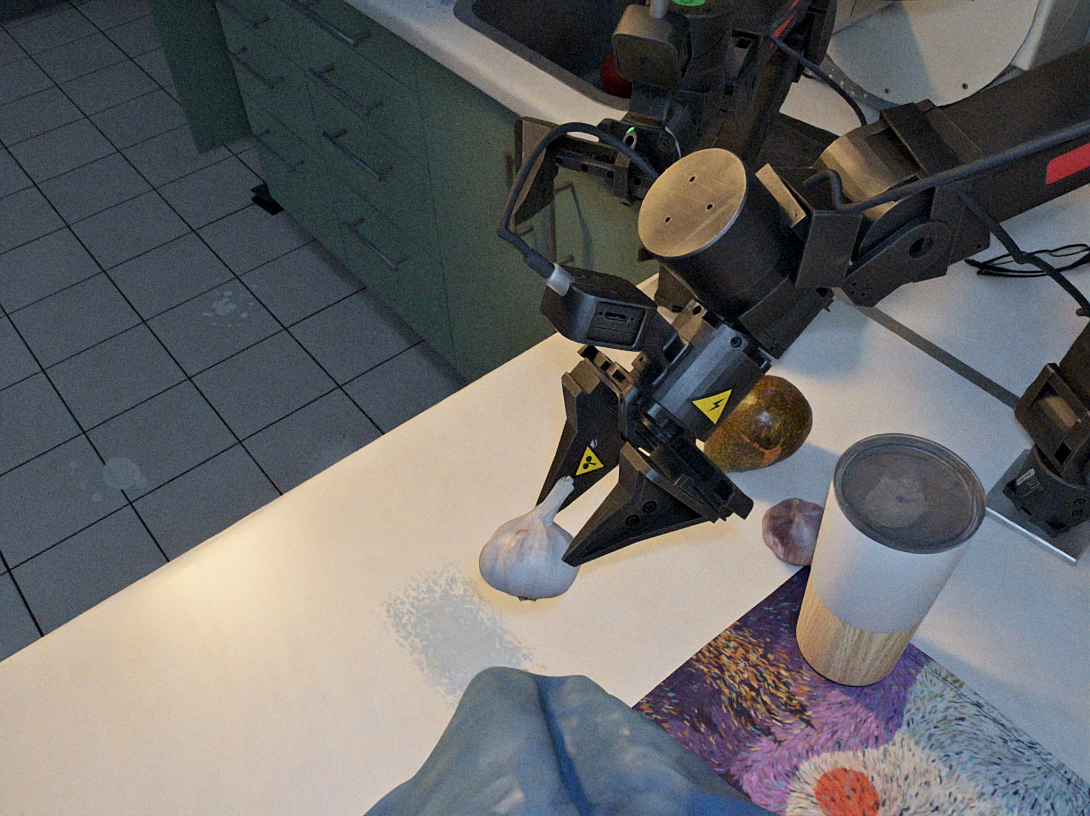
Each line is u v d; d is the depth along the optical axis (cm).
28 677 73.1
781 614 74.4
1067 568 76.4
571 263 143.4
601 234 133.2
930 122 48.8
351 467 85.6
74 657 74.1
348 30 163.7
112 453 205.7
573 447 56.6
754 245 46.3
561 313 48.0
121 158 280.0
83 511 195.8
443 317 193.4
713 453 81.3
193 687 72.1
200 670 73.0
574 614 75.1
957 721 68.4
